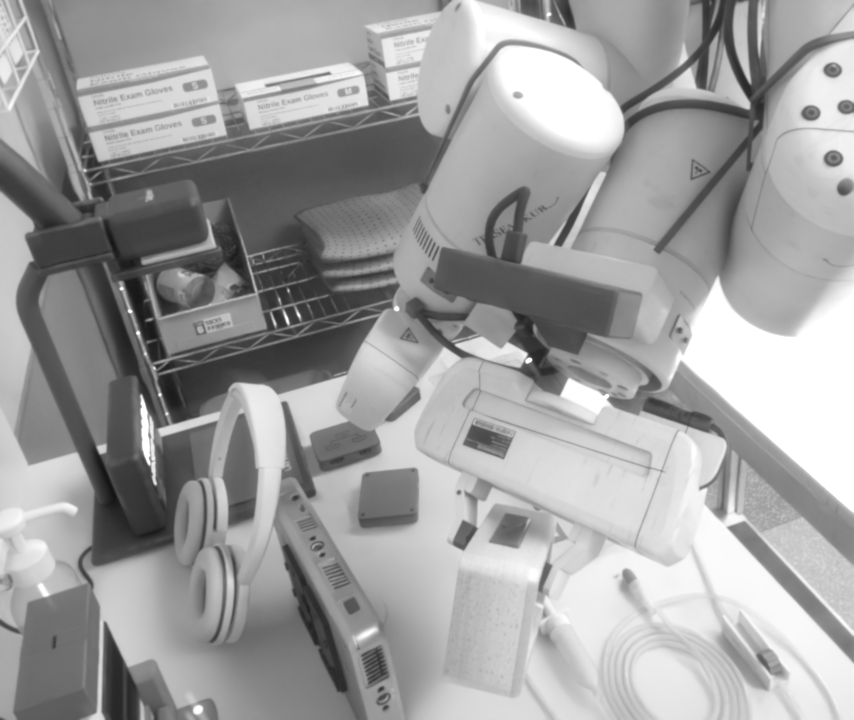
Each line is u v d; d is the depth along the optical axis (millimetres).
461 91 583
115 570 754
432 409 583
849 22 428
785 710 564
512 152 523
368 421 660
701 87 642
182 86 1544
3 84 1010
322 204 2182
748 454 807
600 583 676
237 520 784
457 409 576
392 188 2227
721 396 825
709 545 698
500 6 2105
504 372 557
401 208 2028
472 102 555
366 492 787
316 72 1696
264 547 616
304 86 1614
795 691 575
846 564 1806
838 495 691
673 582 669
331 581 550
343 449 845
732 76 1043
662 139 549
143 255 699
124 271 695
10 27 1168
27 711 432
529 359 654
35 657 459
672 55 641
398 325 661
